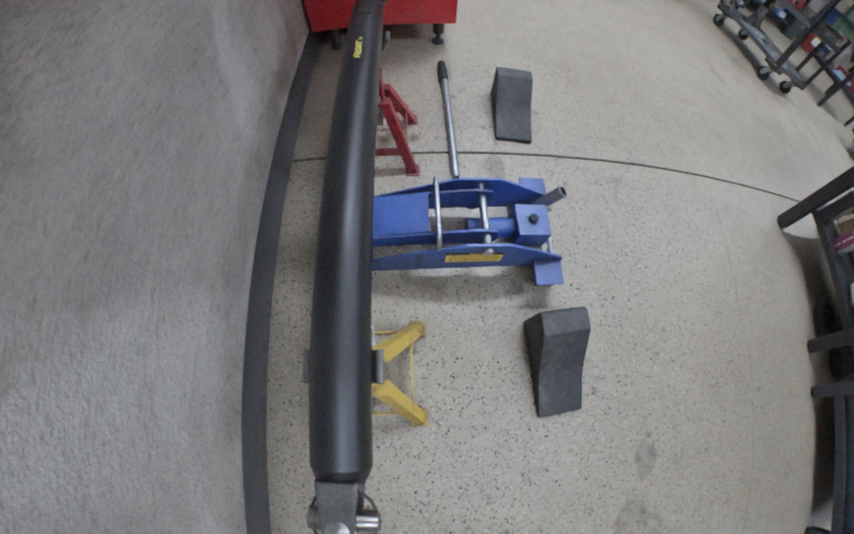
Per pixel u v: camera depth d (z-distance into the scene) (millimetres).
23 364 134
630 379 607
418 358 632
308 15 755
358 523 261
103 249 237
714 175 777
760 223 728
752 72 1066
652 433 569
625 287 669
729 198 752
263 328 620
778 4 1519
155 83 278
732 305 648
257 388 572
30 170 136
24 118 117
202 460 373
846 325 443
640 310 652
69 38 134
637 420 580
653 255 692
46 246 165
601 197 739
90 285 220
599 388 605
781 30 1594
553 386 582
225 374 470
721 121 867
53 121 149
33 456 122
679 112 859
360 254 329
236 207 521
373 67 420
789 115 974
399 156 774
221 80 425
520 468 564
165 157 325
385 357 467
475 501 547
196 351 399
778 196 770
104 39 177
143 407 280
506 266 686
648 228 714
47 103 137
